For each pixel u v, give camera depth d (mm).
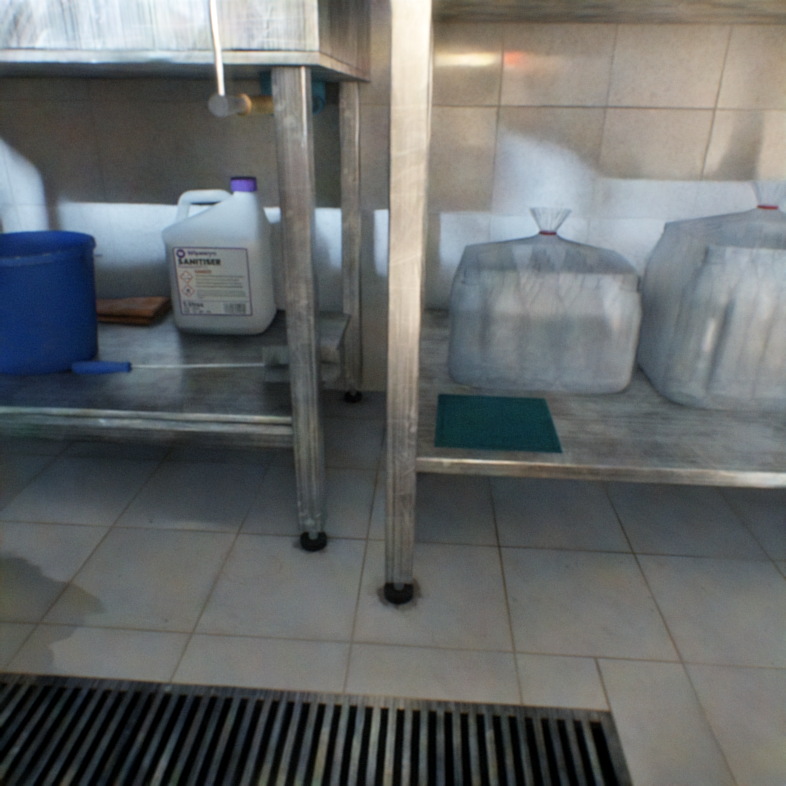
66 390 974
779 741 679
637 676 754
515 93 1212
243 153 1290
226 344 1166
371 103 1236
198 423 905
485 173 1275
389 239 656
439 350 1128
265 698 720
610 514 1052
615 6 942
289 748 665
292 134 714
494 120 1234
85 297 1036
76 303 1019
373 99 1232
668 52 1167
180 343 1168
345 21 841
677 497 1100
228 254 1144
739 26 1143
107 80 1250
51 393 963
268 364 998
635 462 781
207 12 652
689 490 1121
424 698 723
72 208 1360
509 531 1007
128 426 895
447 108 1230
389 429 748
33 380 1007
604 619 837
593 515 1049
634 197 1275
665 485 1135
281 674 751
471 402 931
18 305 961
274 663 765
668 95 1196
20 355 1002
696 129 1217
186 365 990
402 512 796
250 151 1287
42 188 1346
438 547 969
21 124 1295
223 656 774
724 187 1256
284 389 986
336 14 764
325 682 741
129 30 663
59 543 967
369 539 986
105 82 1252
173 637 800
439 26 1174
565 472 779
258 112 768
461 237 1331
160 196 1337
